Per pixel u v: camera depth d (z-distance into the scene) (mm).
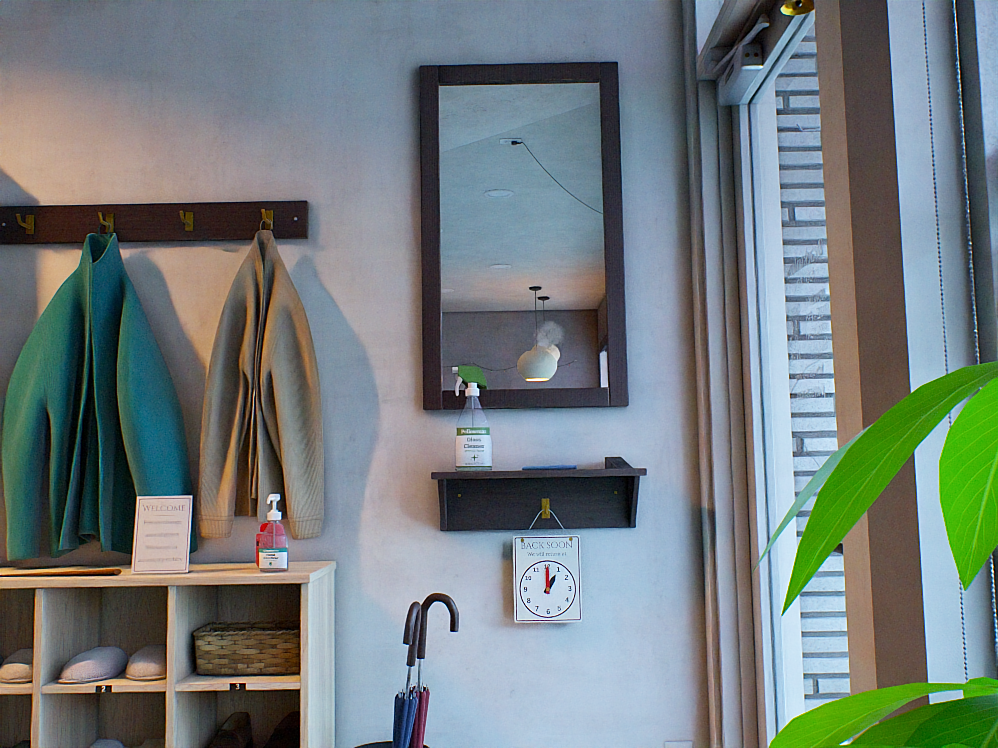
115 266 2657
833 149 1559
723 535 2561
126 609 2628
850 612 1521
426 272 2710
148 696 2605
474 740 2614
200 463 2584
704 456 2612
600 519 2654
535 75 2765
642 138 2775
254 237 2732
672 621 2642
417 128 2782
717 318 2618
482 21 2813
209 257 2748
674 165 2767
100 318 2596
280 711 2600
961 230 1371
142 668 2325
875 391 1412
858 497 343
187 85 2799
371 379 2712
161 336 2727
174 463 2588
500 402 2673
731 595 2546
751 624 2526
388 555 2663
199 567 2522
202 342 2725
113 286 2653
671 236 2747
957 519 447
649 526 2667
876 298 1410
